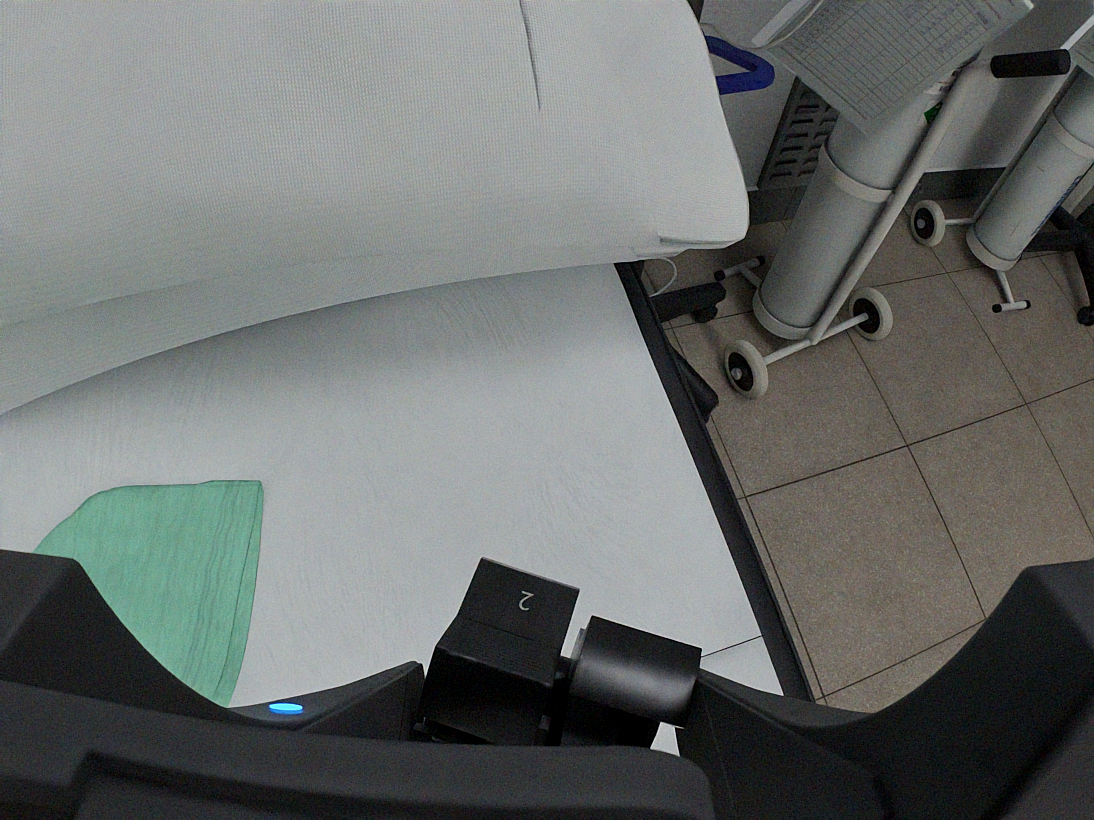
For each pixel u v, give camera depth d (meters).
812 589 1.158
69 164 0.237
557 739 0.152
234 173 0.261
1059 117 1.132
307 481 0.406
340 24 0.249
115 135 0.237
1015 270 1.565
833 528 1.214
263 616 0.366
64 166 0.237
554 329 0.461
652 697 0.118
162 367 0.429
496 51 0.274
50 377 0.388
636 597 0.384
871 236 1.047
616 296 0.476
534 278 0.477
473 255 0.434
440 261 0.430
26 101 0.224
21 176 0.232
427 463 0.416
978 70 0.717
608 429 0.432
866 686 1.078
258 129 0.258
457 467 0.415
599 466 0.420
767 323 1.338
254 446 0.414
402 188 0.292
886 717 0.055
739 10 1.003
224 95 0.246
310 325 0.449
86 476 0.395
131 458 0.403
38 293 0.275
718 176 0.378
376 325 0.451
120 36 0.226
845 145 0.942
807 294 1.221
